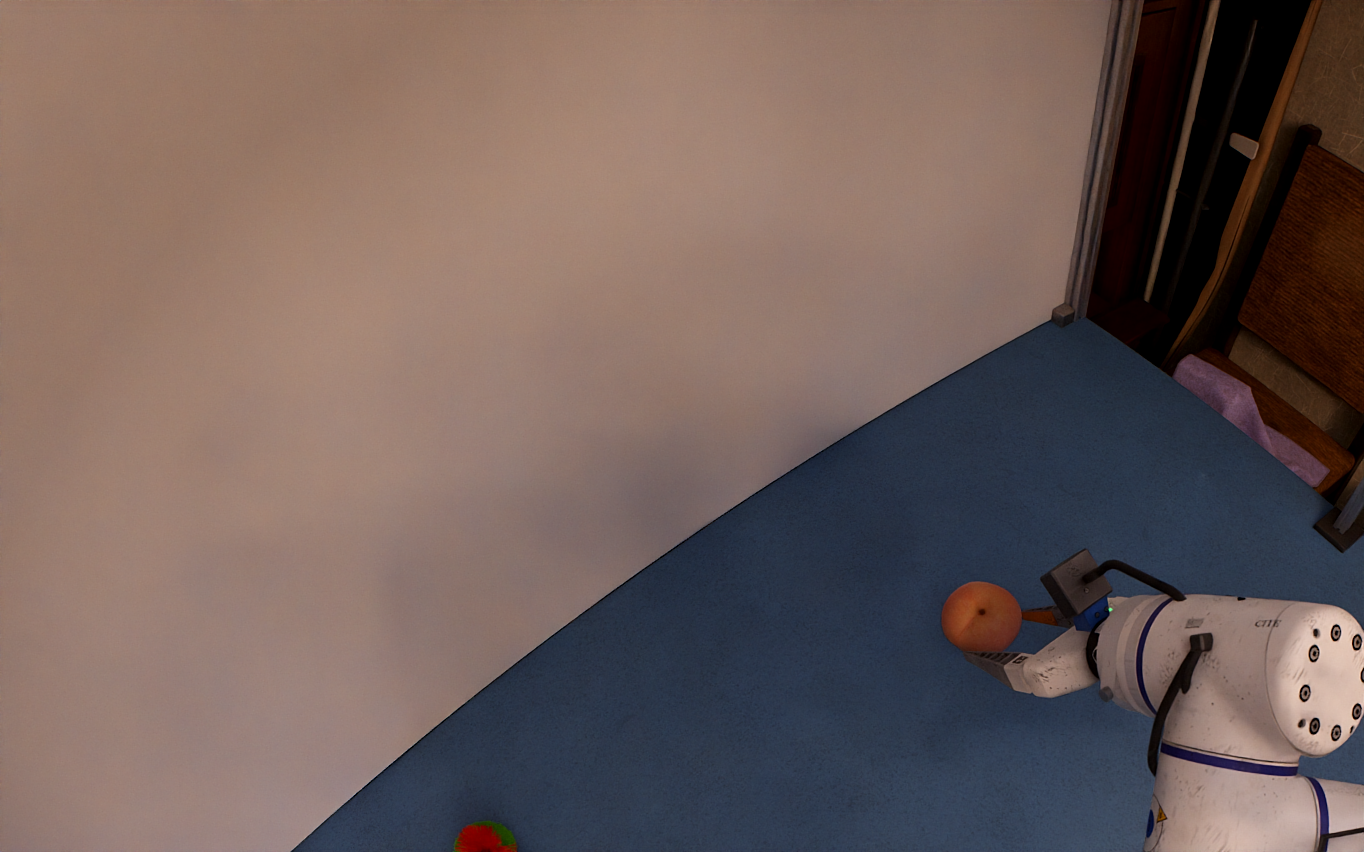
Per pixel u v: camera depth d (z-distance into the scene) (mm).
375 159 491
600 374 829
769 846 1009
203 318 487
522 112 541
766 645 1093
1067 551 1141
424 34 435
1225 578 1132
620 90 579
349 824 1017
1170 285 1676
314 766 938
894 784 1034
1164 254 1646
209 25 330
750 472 1130
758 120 691
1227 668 528
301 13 365
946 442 1203
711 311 861
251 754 846
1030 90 855
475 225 599
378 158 492
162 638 658
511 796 1029
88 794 693
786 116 705
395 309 608
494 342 708
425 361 671
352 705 920
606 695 1072
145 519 566
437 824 1017
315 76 408
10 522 465
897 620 1105
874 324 1051
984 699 1069
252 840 936
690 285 813
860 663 1085
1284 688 493
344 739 948
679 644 1094
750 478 1140
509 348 726
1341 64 1101
